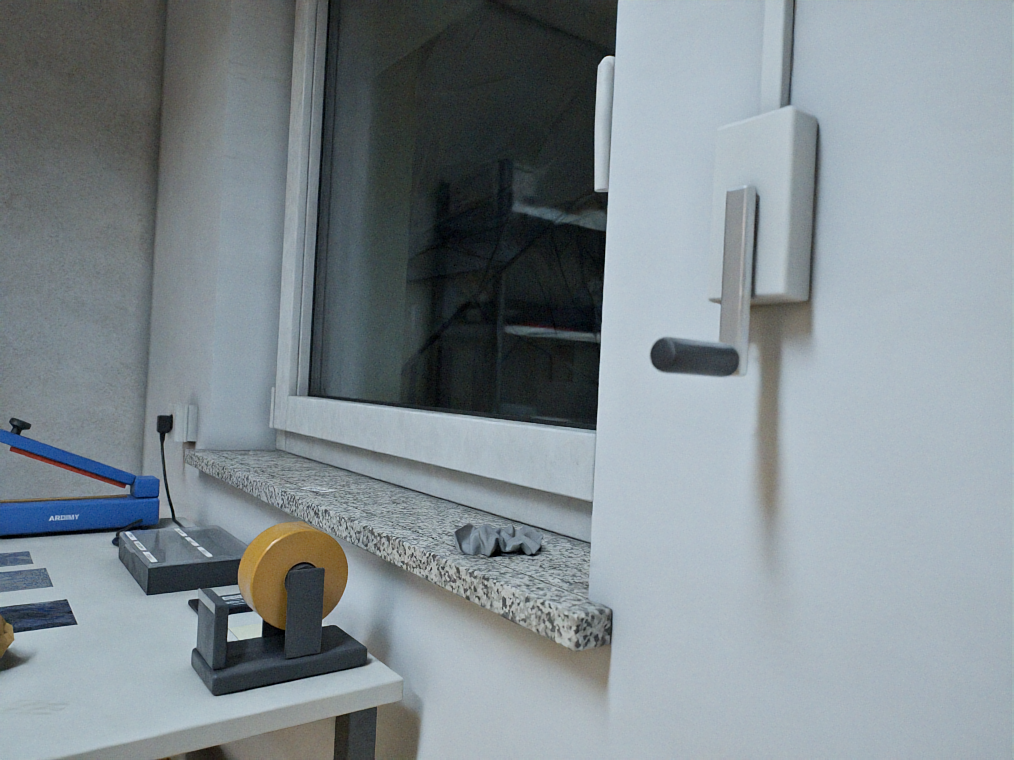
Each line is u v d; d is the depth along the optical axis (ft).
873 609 1.404
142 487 4.778
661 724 1.807
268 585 2.564
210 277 5.359
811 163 1.523
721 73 1.747
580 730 2.036
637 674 1.877
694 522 1.753
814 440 1.516
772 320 1.607
